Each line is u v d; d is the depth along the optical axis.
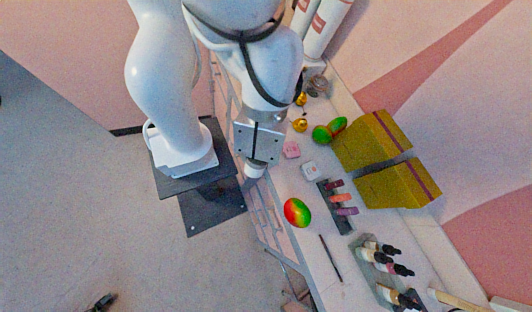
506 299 0.376
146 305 0.855
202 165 0.402
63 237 0.870
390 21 0.432
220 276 0.990
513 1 0.275
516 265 0.351
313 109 0.620
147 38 0.185
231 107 0.727
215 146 0.456
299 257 0.412
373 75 0.506
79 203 0.943
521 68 0.285
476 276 0.415
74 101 0.803
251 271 1.045
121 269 0.882
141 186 1.063
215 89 0.973
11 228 0.830
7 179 0.899
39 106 1.083
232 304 0.953
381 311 0.398
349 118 0.607
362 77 0.538
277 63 0.158
